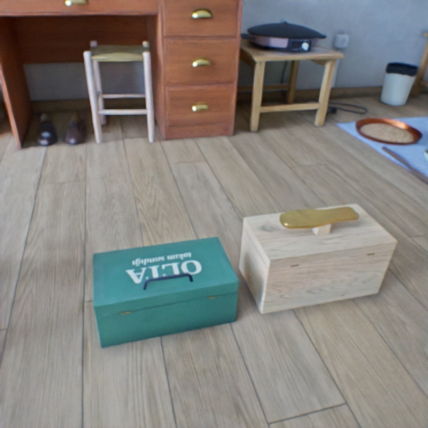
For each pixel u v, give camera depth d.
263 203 1.588
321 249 1.020
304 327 1.051
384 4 2.593
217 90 2.030
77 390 0.880
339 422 0.835
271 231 1.081
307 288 1.075
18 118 1.951
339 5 2.522
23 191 1.606
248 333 1.027
